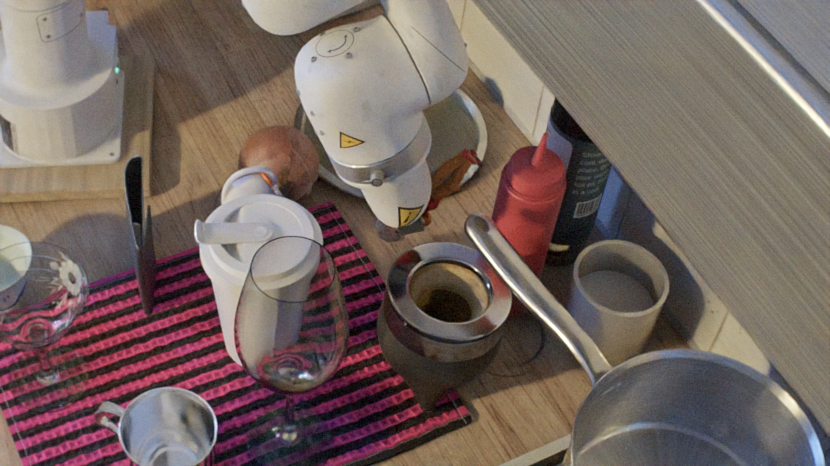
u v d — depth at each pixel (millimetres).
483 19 1265
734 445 960
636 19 203
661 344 1101
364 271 1120
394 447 1004
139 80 1241
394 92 864
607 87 218
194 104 1246
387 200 930
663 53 199
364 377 1046
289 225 958
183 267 1105
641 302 1082
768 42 178
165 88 1258
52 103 1104
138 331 1054
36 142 1130
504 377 1063
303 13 834
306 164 1124
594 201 1086
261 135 1123
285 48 1313
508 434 1026
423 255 1004
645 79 207
